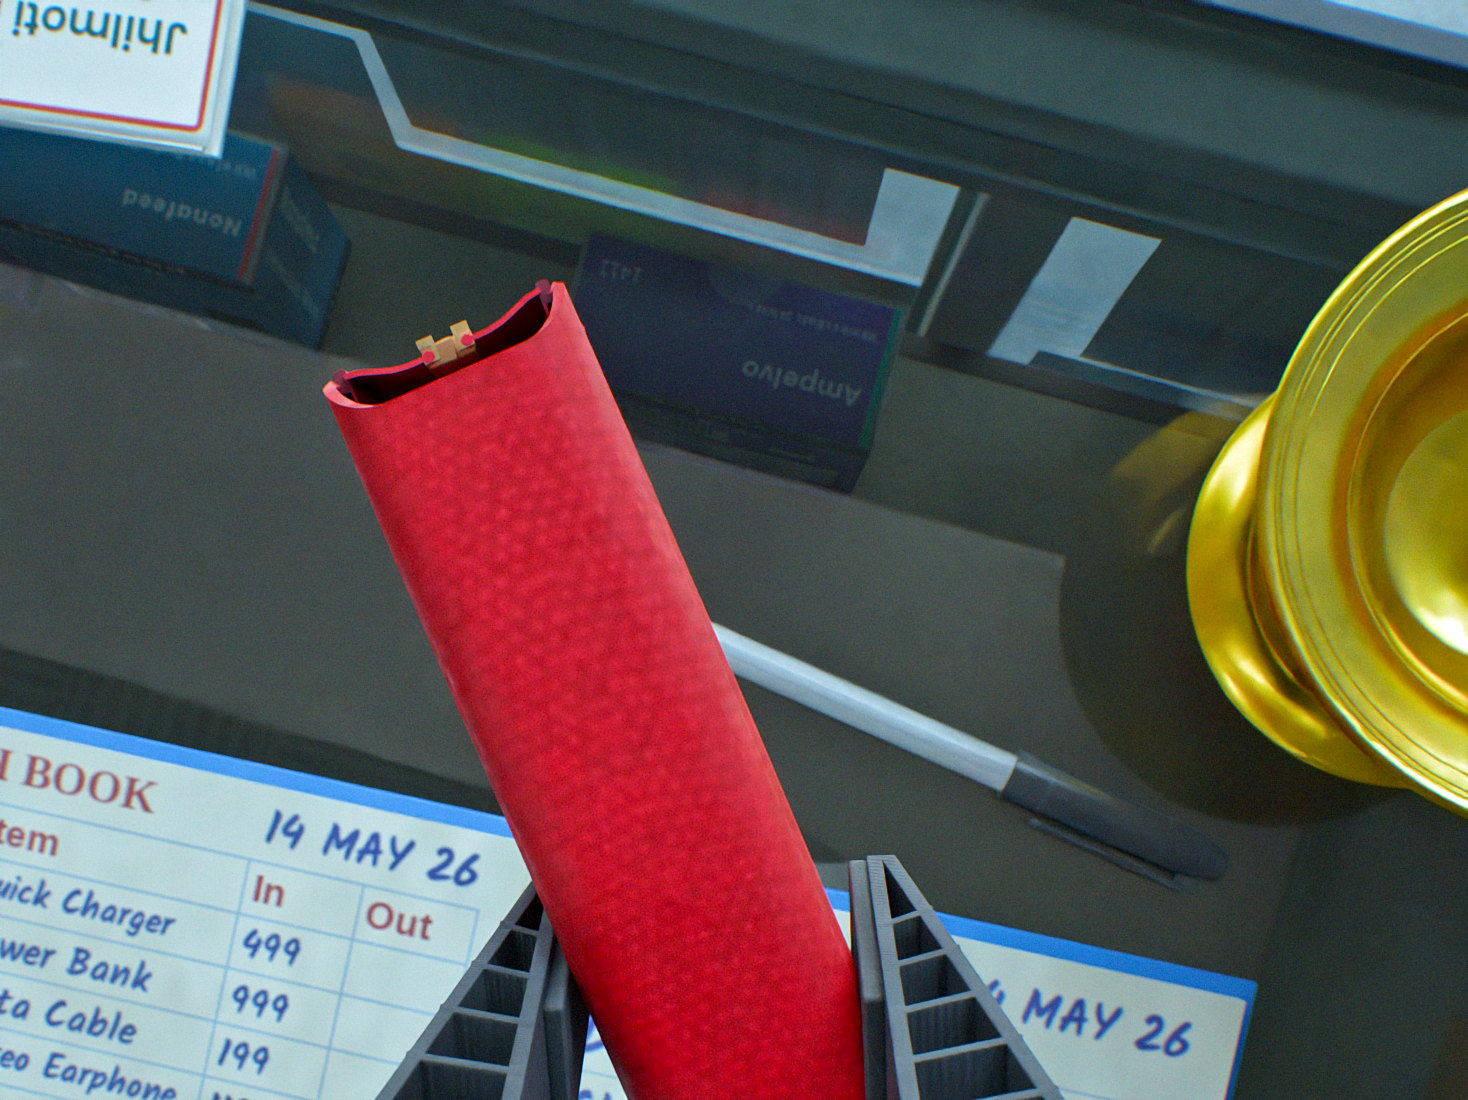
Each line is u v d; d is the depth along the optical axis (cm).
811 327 45.1
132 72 46.0
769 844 20.4
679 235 45.4
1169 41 44.5
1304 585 34.7
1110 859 43.8
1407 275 34.5
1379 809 44.1
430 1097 19.6
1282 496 34.6
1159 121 44.5
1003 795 43.9
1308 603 34.6
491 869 44.8
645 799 20.3
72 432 46.6
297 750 46.2
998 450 44.8
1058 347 44.7
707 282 45.3
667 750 20.2
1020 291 44.7
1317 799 44.2
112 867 45.5
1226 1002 43.4
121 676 46.5
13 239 46.7
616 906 20.4
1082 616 44.6
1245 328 44.3
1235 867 44.4
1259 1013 44.3
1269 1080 44.3
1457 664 37.6
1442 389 37.3
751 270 45.3
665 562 20.2
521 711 20.2
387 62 45.9
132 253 46.5
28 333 46.7
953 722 44.9
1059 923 44.7
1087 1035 43.7
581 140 45.6
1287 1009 44.3
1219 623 43.7
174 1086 45.4
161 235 46.4
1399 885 44.1
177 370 46.4
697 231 45.4
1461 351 36.2
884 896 22.0
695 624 20.3
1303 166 44.2
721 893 20.4
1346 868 44.2
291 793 45.1
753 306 45.3
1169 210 44.5
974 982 20.0
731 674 20.8
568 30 45.6
